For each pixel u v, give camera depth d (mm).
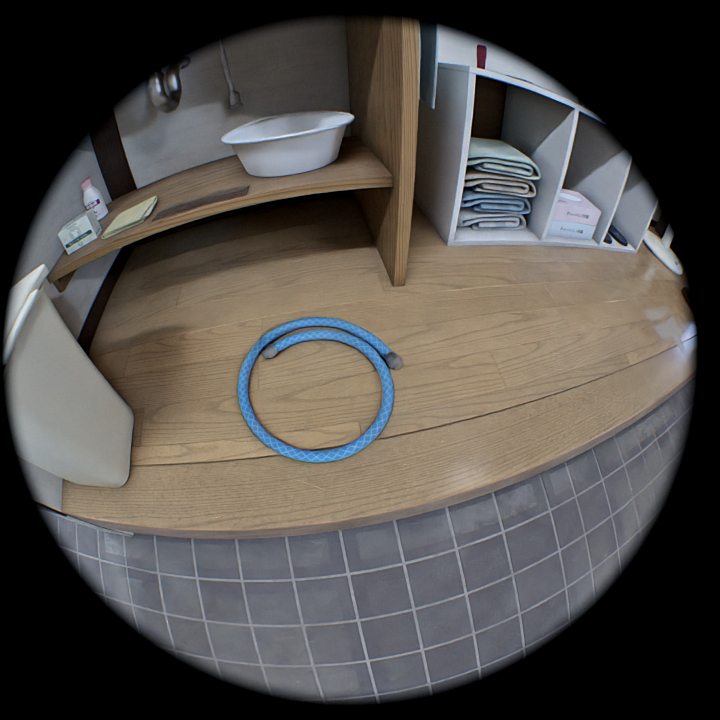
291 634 444
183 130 546
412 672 373
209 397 474
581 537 507
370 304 574
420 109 569
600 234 680
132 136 495
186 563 528
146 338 555
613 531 487
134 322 585
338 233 713
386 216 535
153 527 348
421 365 495
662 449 579
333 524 393
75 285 500
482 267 633
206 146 609
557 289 597
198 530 355
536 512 570
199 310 588
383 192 516
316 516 370
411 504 374
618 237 738
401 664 391
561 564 479
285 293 600
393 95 322
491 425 430
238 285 623
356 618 471
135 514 354
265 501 381
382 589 509
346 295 589
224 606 474
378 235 631
